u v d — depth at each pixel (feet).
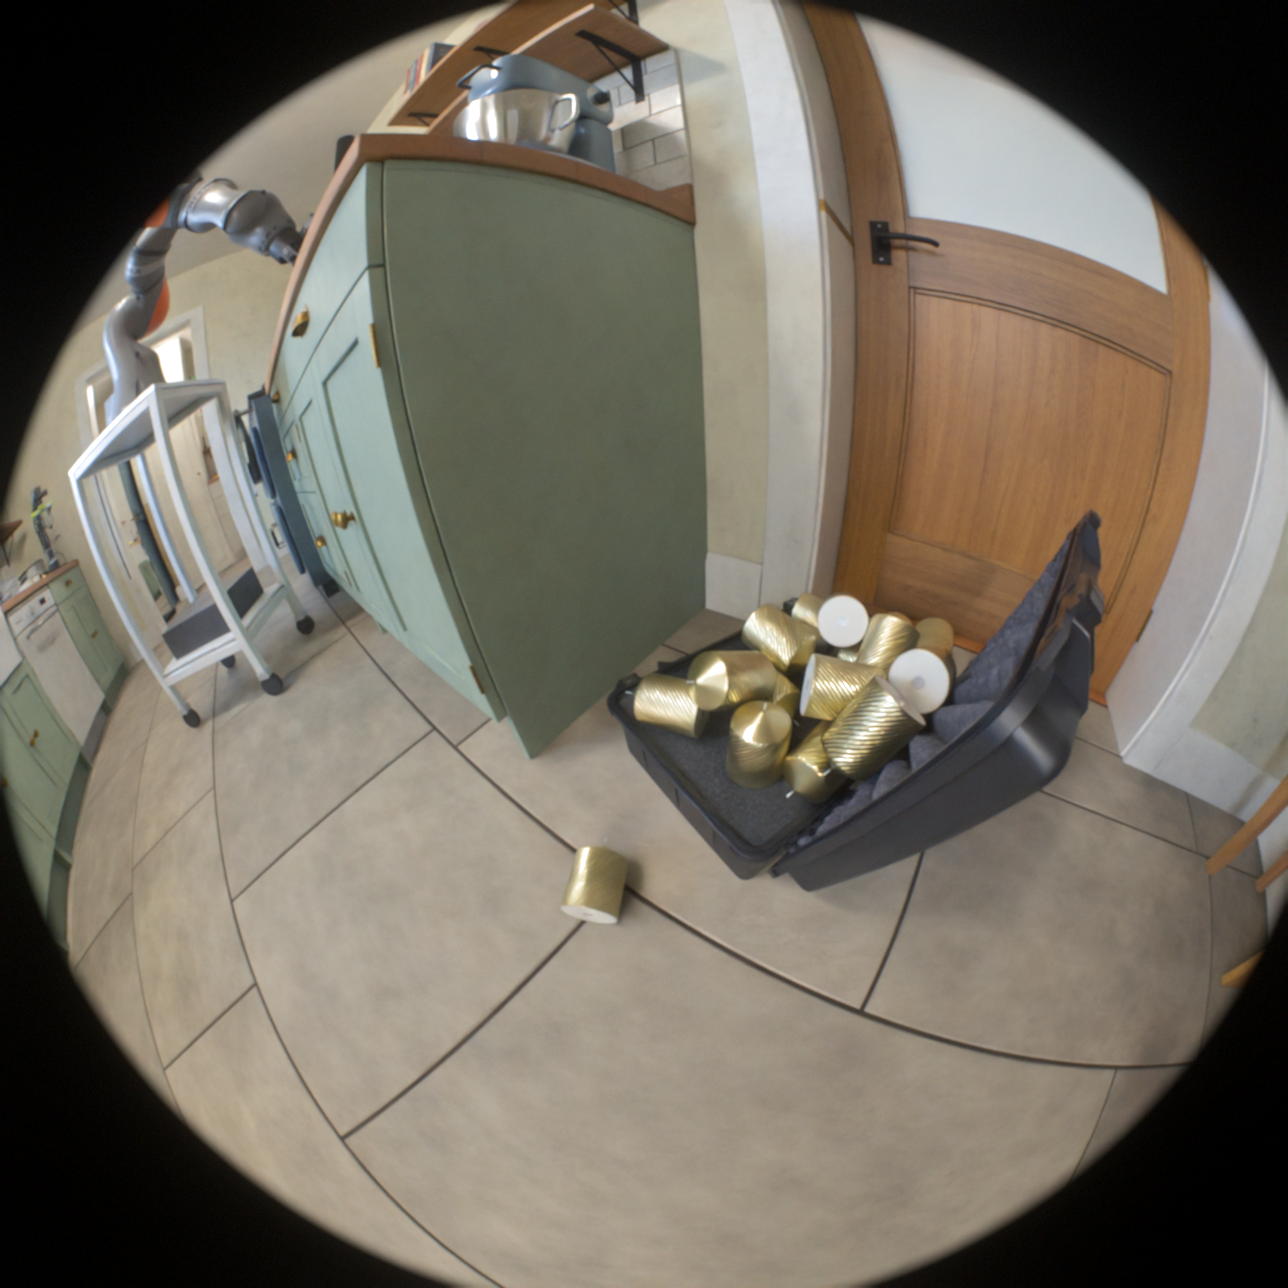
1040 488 1.787
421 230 0.669
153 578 7.996
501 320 1.105
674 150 1.136
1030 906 1.099
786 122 0.740
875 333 1.901
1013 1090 0.453
